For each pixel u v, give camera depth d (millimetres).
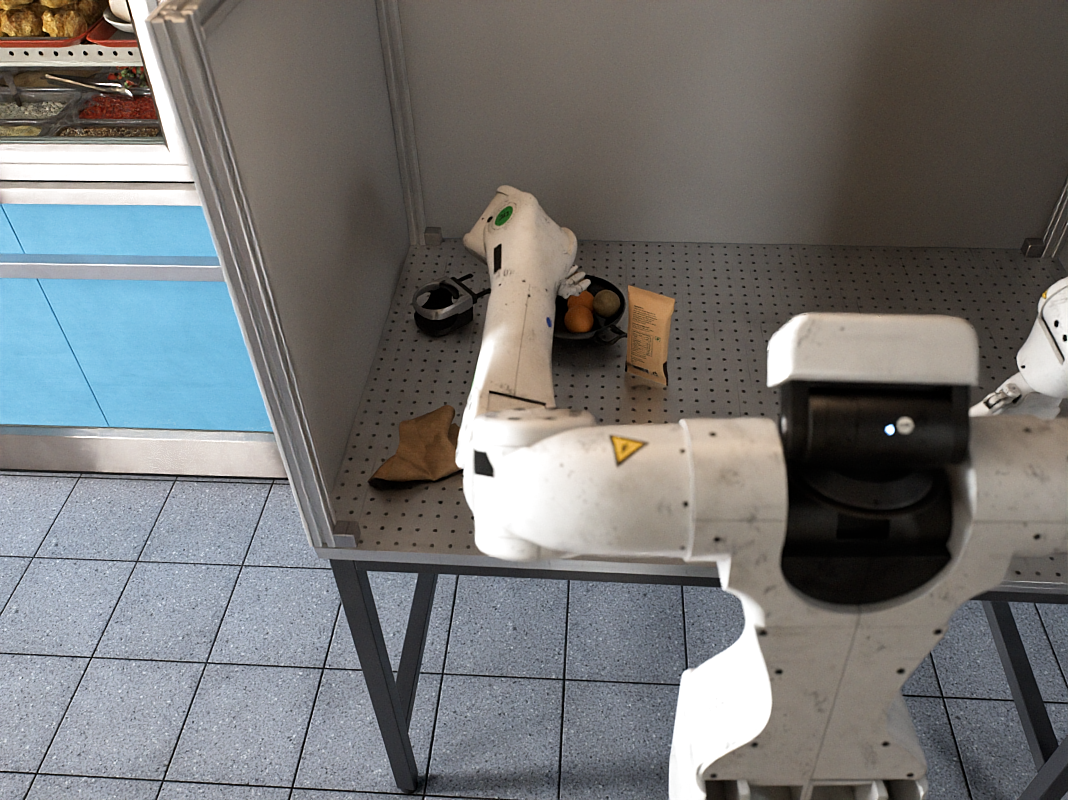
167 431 2381
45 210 1942
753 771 782
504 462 656
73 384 2294
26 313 2143
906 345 600
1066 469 604
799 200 1698
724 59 1530
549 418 663
